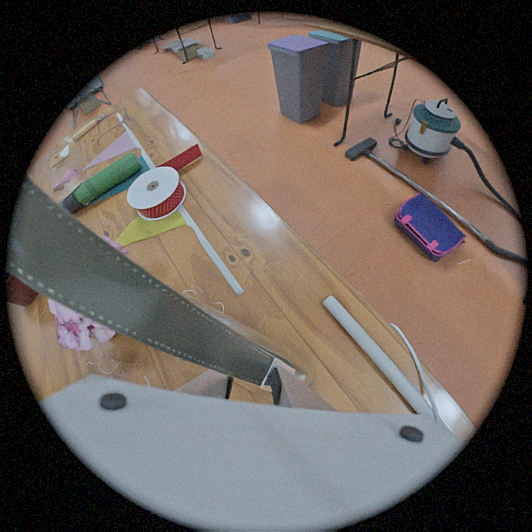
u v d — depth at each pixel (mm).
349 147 1603
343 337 339
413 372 304
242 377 120
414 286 1112
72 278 51
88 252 53
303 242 419
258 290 390
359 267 1196
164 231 475
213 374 113
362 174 1473
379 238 1254
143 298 67
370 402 297
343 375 317
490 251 1126
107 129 739
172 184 475
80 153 698
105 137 712
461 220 1204
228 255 429
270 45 1397
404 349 319
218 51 2927
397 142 1575
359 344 322
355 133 1667
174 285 417
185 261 436
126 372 358
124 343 380
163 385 343
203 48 2803
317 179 1501
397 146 1556
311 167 1557
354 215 1340
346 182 1459
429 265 1147
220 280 408
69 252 50
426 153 1357
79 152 704
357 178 1463
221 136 1861
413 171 1435
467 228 1206
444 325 1010
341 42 1346
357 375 314
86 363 373
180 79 2598
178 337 80
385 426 54
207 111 2091
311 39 1368
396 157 1508
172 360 358
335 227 1322
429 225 1108
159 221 490
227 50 2892
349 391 307
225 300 390
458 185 1344
